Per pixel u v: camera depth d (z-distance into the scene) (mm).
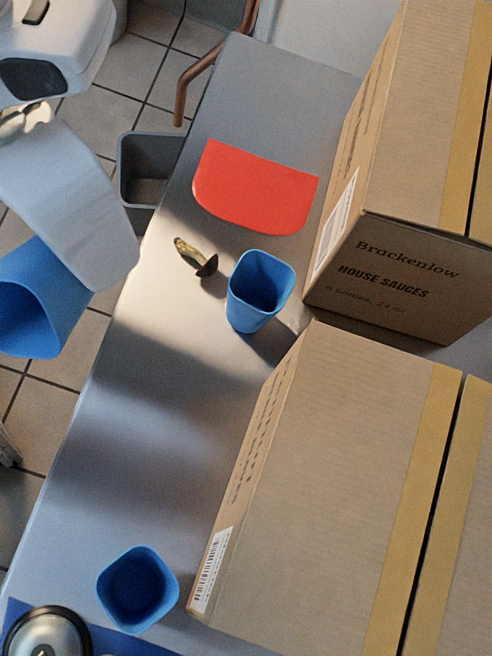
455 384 578
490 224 624
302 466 545
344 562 522
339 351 582
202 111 896
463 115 660
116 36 1946
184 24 2031
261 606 507
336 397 567
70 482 723
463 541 539
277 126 907
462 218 620
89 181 364
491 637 522
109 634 681
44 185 361
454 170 637
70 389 1637
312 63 949
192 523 729
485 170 641
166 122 1914
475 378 583
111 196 372
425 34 691
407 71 674
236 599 507
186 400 770
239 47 938
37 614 669
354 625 507
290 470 543
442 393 575
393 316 801
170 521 726
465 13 704
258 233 852
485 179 638
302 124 914
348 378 574
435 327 800
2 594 680
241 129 896
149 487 734
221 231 845
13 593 681
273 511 531
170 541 720
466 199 627
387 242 657
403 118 654
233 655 694
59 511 712
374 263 700
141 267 813
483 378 837
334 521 532
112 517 718
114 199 373
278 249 849
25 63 333
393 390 573
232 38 941
